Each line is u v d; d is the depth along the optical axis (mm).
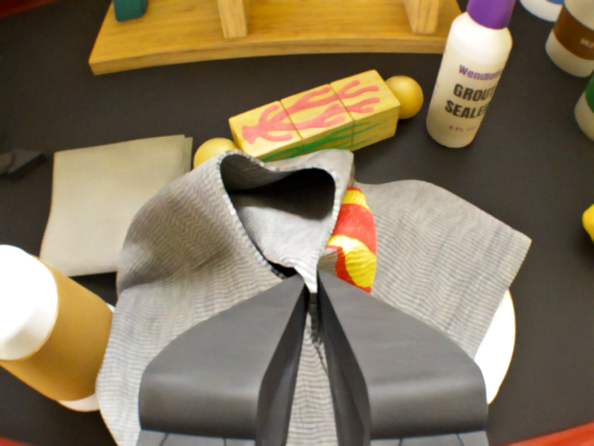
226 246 207
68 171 293
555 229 276
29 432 224
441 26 338
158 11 355
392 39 333
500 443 220
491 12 205
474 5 210
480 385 68
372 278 185
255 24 340
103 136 317
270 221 174
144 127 318
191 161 304
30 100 339
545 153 302
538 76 336
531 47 352
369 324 95
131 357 206
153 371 71
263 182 203
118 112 326
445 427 67
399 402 68
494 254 225
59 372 176
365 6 348
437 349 80
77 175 290
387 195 236
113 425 184
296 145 272
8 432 223
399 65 339
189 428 68
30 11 403
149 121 321
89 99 334
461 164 299
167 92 332
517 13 373
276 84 332
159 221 226
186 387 70
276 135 270
